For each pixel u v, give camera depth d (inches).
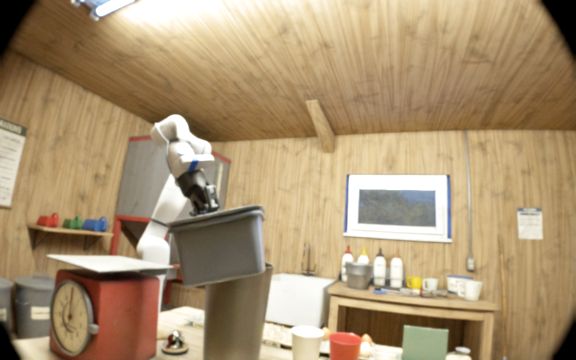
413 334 33.41
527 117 84.27
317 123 101.31
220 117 110.39
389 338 95.91
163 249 36.14
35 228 72.21
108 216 102.57
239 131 123.76
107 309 24.29
